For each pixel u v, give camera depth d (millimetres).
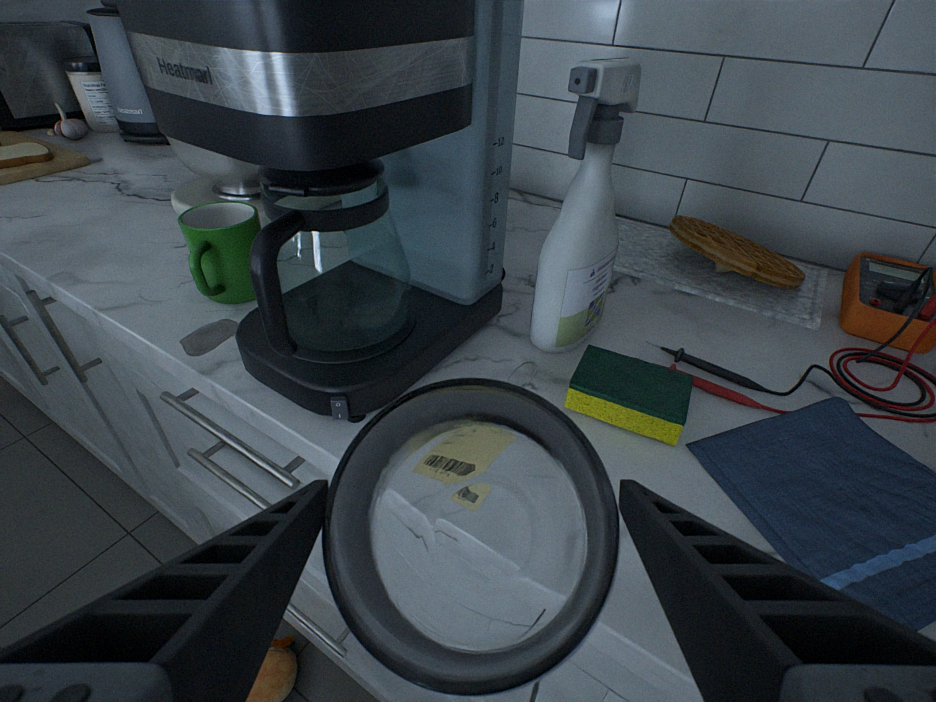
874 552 344
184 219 544
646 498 133
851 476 397
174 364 501
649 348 533
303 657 1108
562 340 504
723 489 386
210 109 294
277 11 244
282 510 130
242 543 109
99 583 1227
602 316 581
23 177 868
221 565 99
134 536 1328
